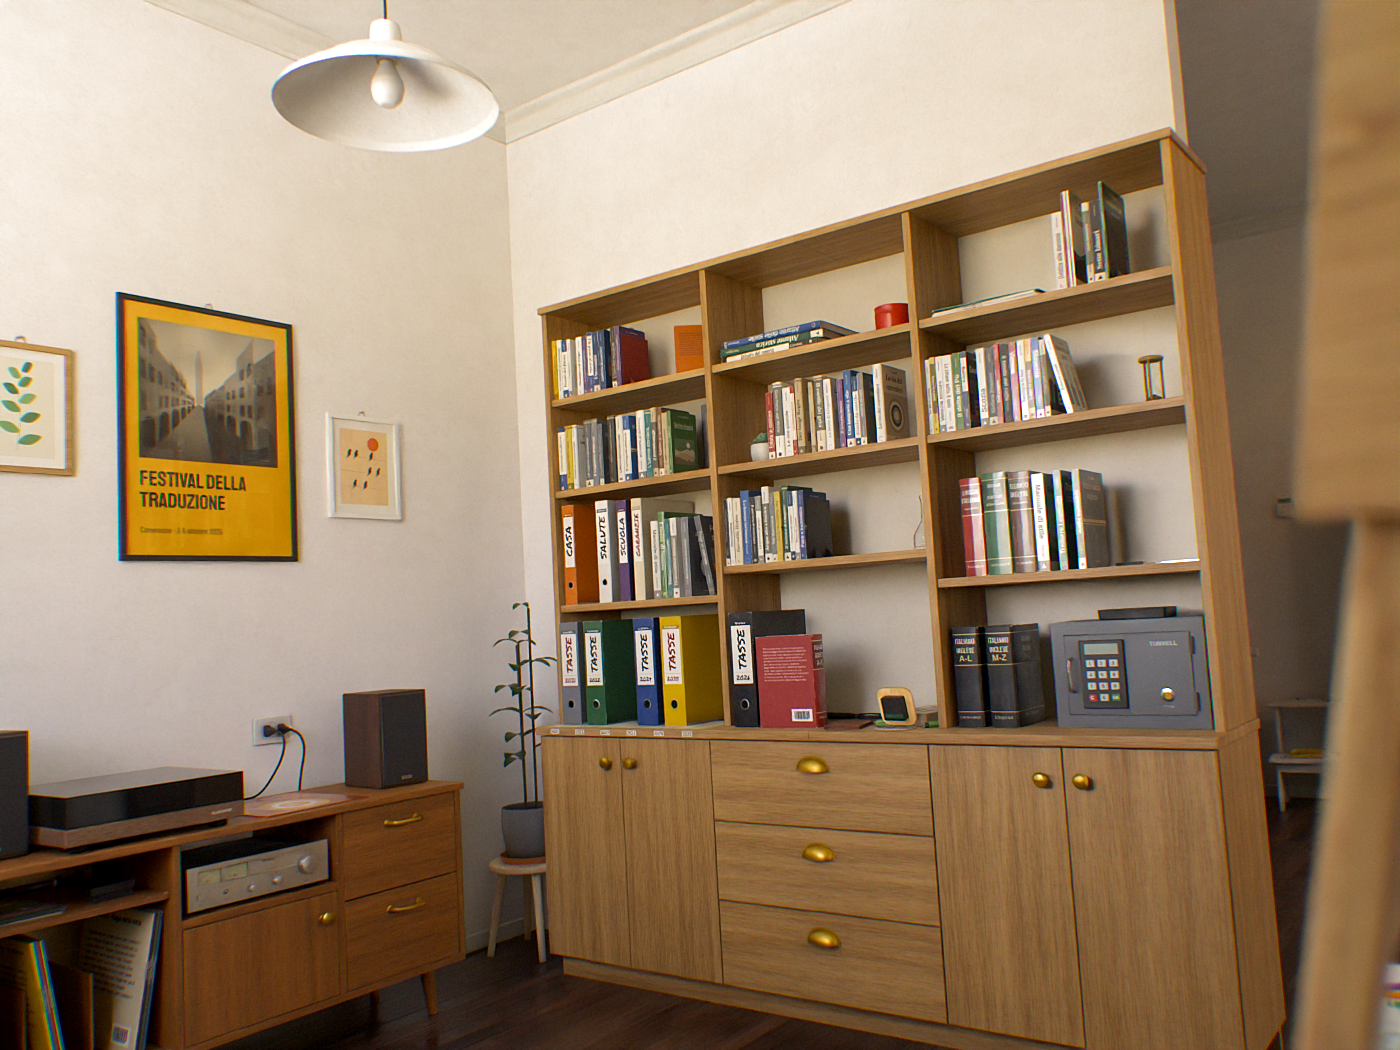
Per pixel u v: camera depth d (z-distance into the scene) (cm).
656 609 384.6
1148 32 296.3
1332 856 39.2
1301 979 314.6
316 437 359.9
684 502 371.8
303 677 348.1
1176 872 245.9
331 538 360.7
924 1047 281.5
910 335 298.3
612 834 341.4
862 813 291.6
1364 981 38.5
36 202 299.2
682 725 335.6
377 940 308.0
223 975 273.1
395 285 390.7
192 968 267.3
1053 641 277.8
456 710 393.9
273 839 305.6
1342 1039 38.8
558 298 420.3
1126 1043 250.9
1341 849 39.0
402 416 387.6
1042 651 305.1
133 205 319.9
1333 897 39.1
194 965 267.8
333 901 298.5
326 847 299.7
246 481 338.6
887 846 287.1
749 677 320.9
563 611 370.0
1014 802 267.9
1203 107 462.3
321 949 294.4
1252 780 264.8
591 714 357.1
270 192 355.3
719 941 316.8
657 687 342.3
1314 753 546.3
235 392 338.5
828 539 327.3
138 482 312.8
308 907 292.6
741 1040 293.1
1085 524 273.3
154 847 261.9
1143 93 296.6
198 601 323.9
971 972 272.7
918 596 327.2
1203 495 254.2
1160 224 290.7
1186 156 272.8
